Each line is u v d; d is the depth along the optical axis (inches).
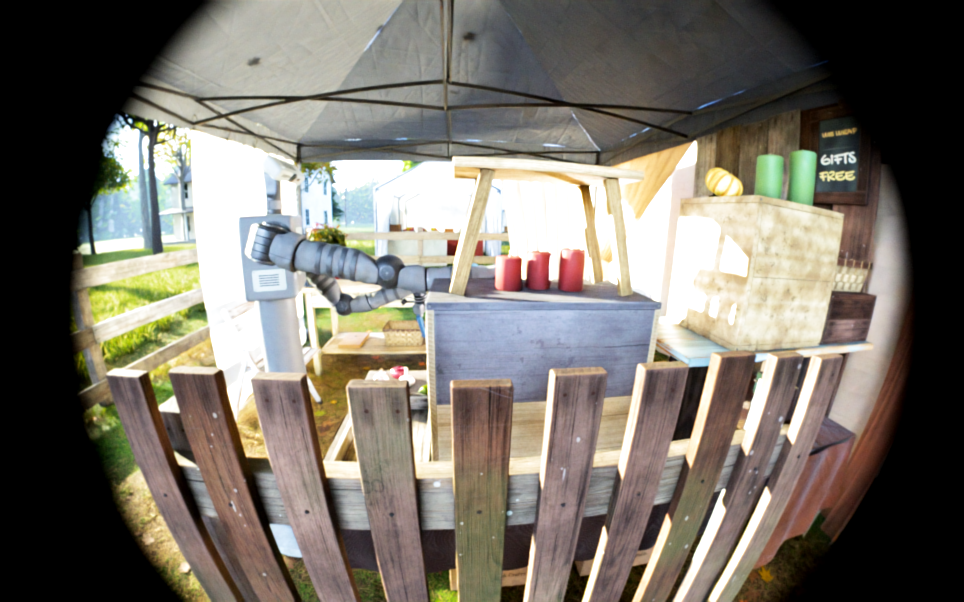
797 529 34.87
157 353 96.42
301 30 57.77
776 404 15.82
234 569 17.11
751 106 53.33
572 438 14.47
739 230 28.04
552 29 69.52
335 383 103.20
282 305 43.27
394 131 114.62
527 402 28.52
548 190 129.03
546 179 30.22
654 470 15.68
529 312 26.46
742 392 15.18
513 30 79.10
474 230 26.29
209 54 48.64
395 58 84.43
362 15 65.05
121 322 80.59
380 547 15.03
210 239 71.87
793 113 42.03
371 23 70.56
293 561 43.96
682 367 14.29
